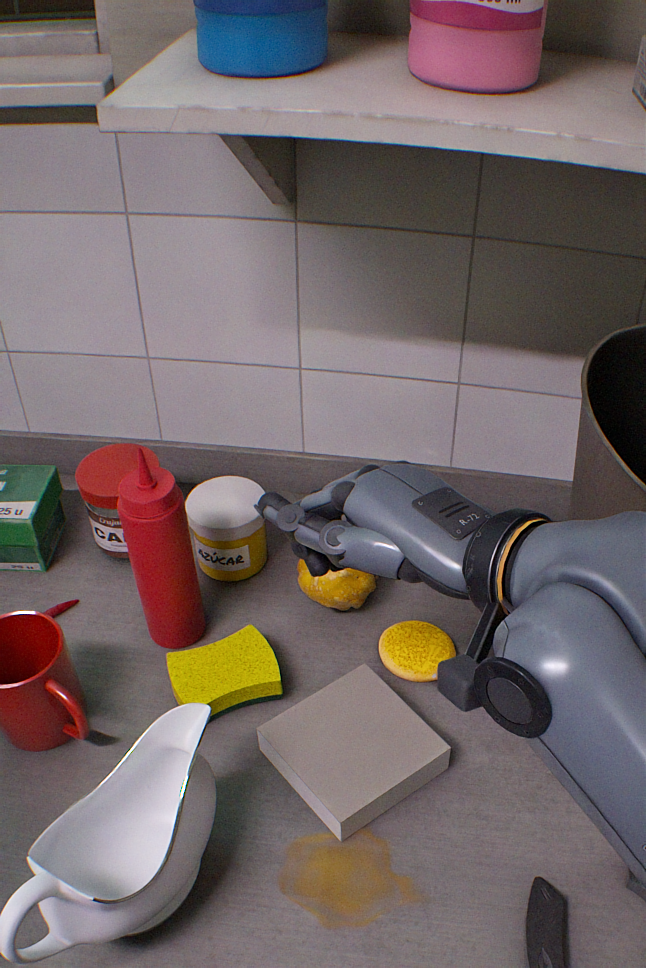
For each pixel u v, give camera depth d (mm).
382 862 701
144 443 917
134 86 505
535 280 757
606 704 409
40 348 837
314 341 821
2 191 708
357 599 830
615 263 738
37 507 816
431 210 714
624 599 426
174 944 644
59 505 880
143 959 635
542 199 699
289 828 713
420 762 724
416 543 517
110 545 849
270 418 892
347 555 536
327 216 723
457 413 873
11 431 918
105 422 906
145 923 642
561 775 433
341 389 861
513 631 430
